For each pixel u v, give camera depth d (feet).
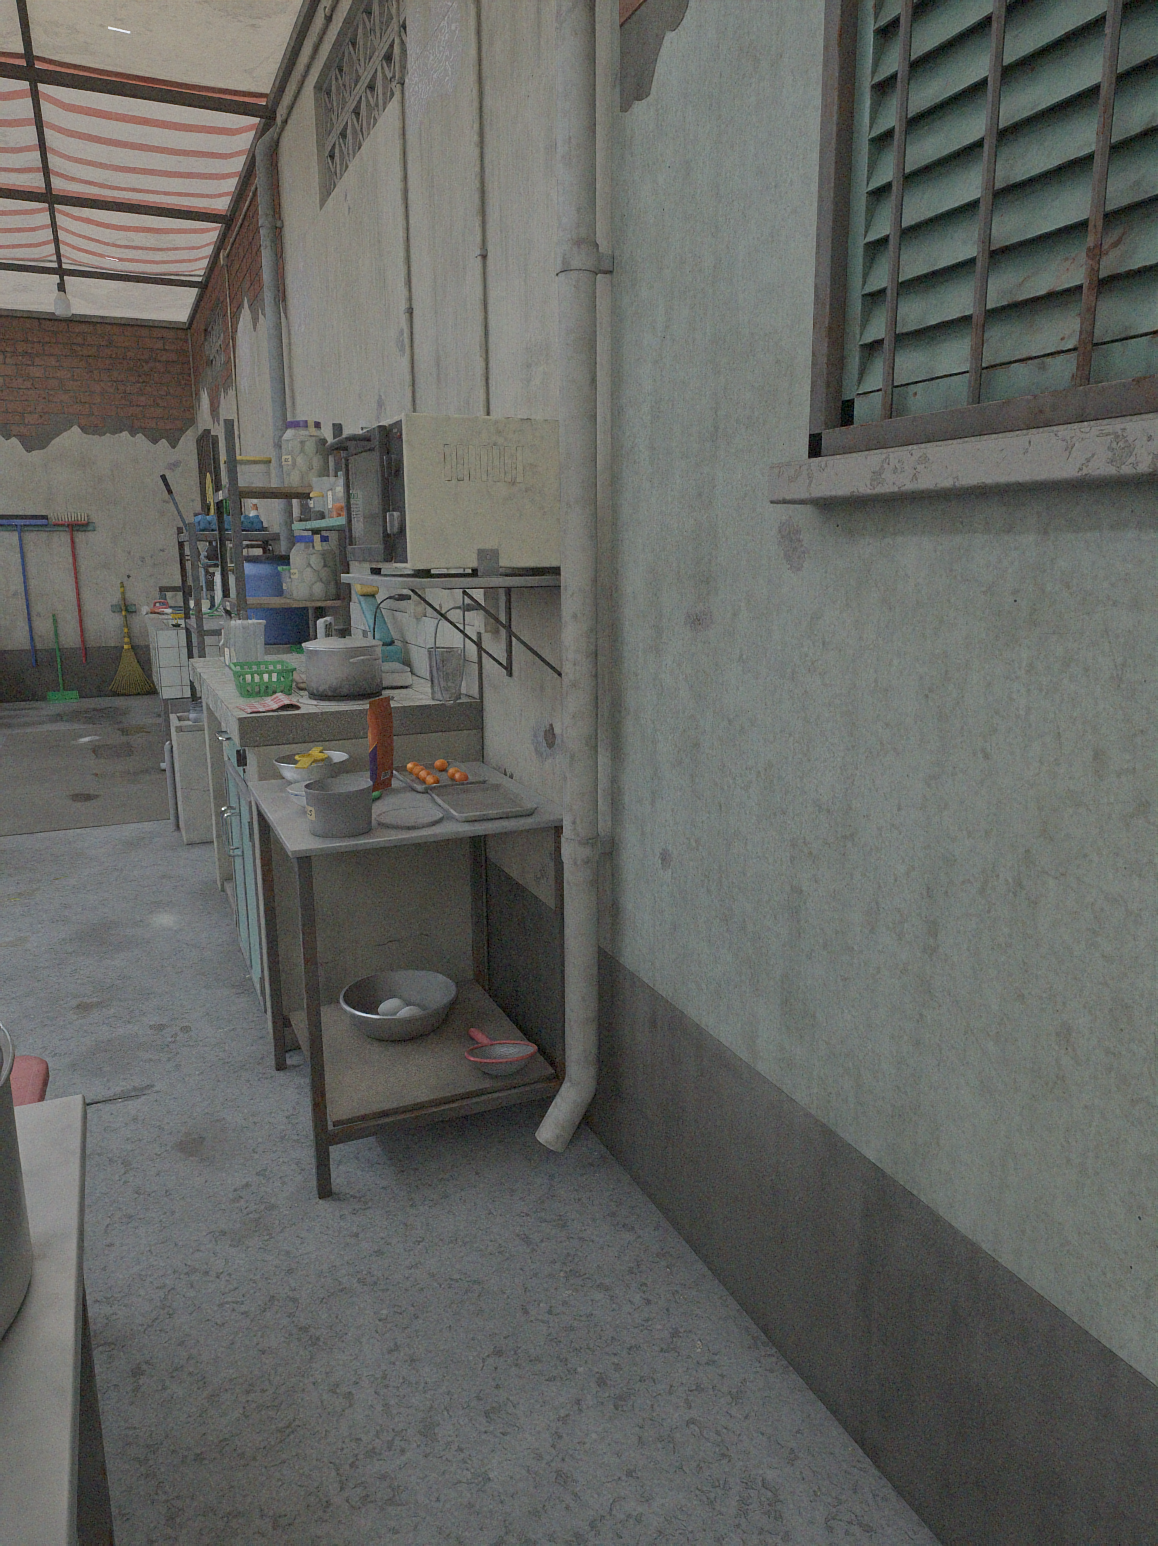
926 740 3.804
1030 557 3.304
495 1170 6.652
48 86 13.645
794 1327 4.975
